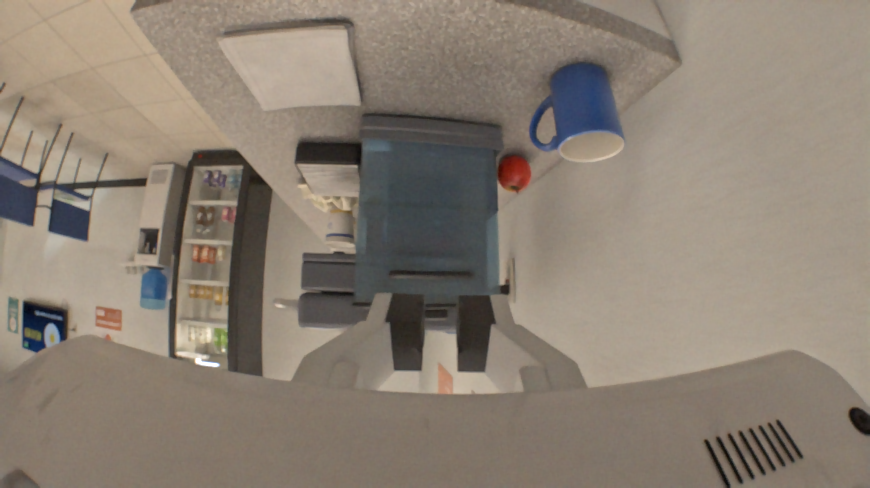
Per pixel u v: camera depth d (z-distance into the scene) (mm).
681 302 309
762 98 194
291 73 325
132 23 872
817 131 144
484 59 327
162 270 2534
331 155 510
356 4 245
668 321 327
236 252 2111
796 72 151
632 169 400
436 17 267
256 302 2489
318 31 265
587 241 511
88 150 1828
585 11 265
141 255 2177
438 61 332
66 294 2191
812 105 144
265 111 408
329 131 483
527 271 745
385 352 82
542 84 366
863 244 110
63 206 1520
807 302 159
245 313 2247
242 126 440
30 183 2113
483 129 458
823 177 144
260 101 369
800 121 159
